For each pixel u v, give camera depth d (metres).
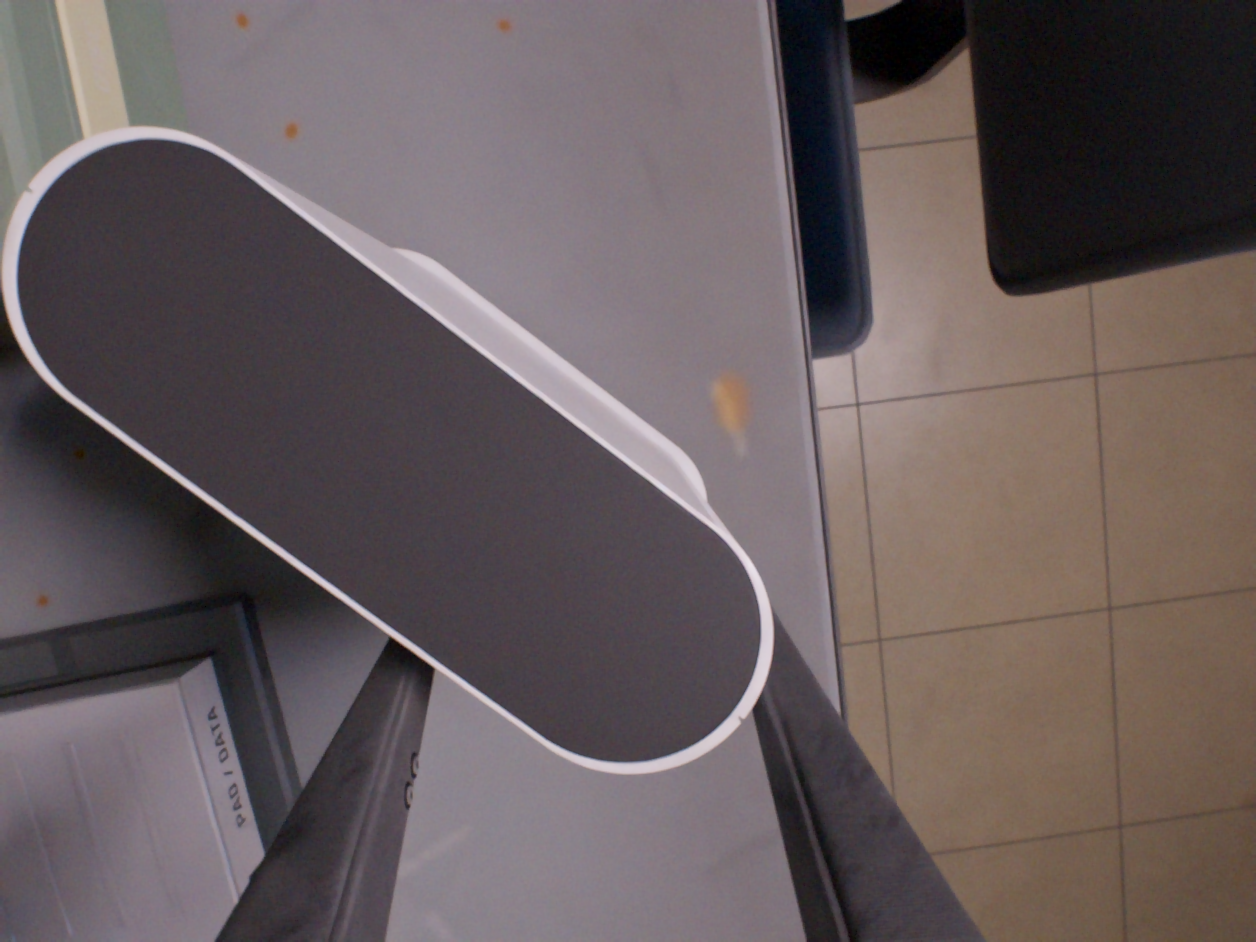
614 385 0.236
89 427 0.234
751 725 0.248
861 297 0.606
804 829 0.095
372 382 0.105
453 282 0.226
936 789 1.100
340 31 0.223
